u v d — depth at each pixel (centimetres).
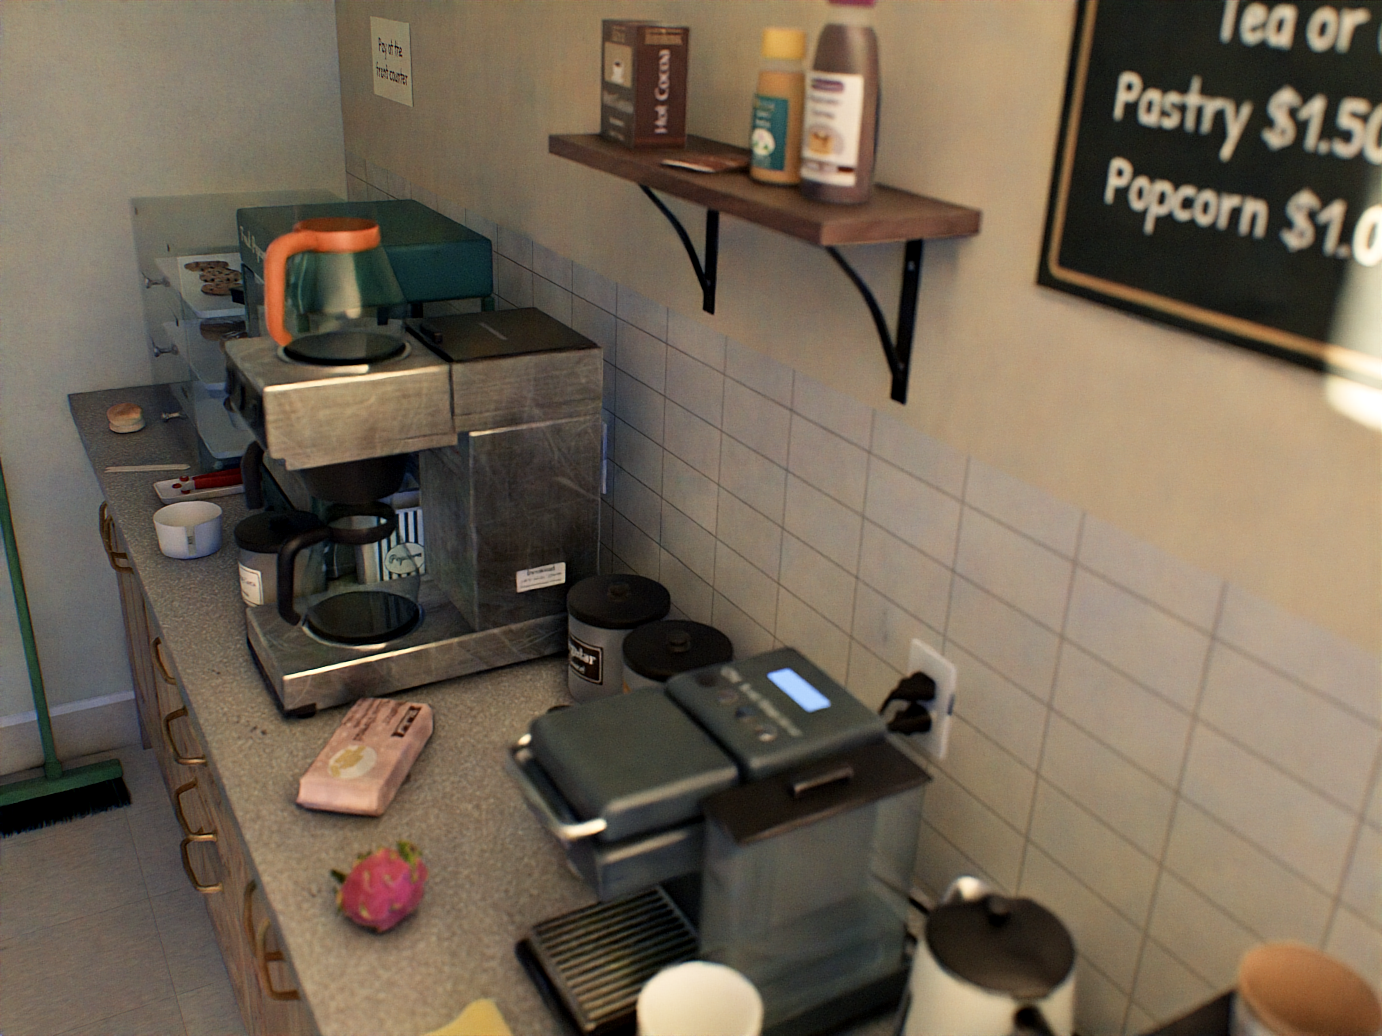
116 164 266.9
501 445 163.1
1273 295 91.3
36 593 290.2
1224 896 105.3
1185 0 93.5
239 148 277.8
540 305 207.4
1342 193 85.5
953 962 98.3
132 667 298.6
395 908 125.3
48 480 282.7
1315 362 89.3
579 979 118.0
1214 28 91.8
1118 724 112.4
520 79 199.5
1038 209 110.4
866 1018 119.4
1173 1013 112.4
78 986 241.3
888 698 131.3
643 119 140.7
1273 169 89.6
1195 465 100.6
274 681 164.8
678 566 180.5
